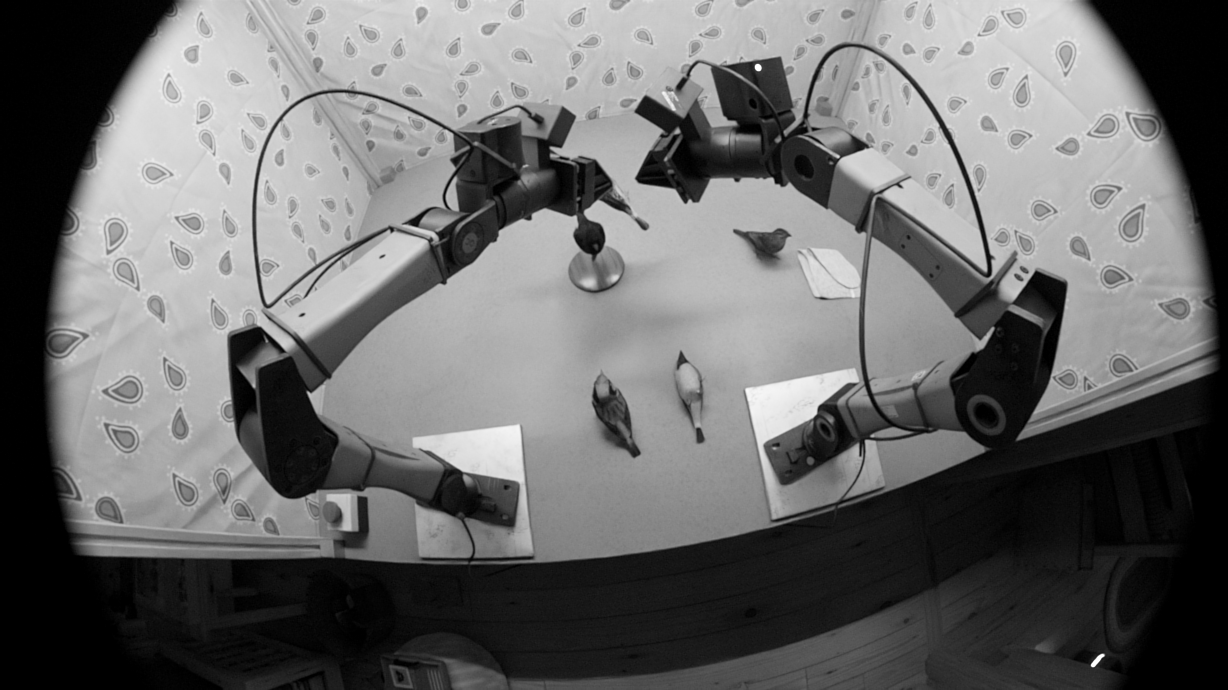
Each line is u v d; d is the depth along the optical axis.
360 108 0.673
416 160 0.894
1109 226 0.250
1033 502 1.108
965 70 0.408
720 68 0.268
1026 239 0.421
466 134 0.304
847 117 0.858
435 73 0.664
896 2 0.473
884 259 0.699
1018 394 0.170
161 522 0.237
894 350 0.626
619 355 0.656
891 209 0.222
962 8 0.336
